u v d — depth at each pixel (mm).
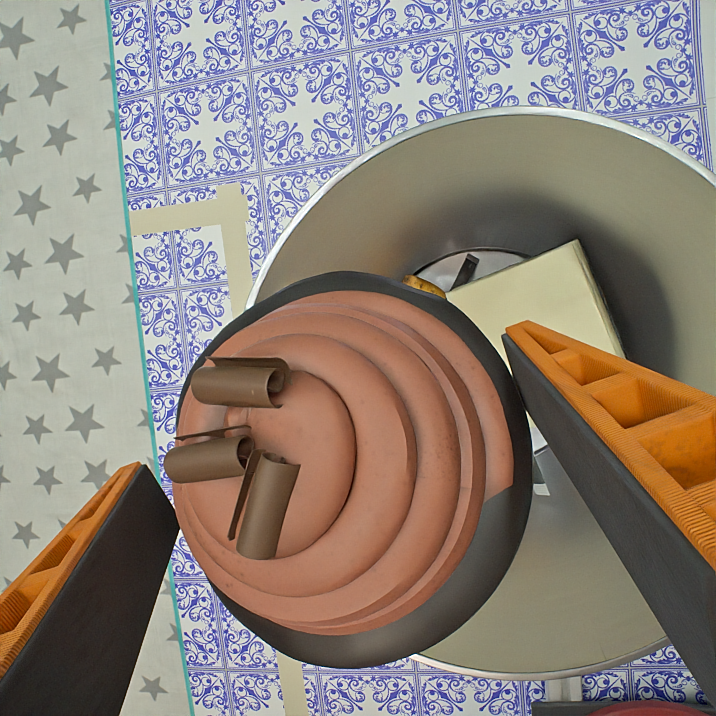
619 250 339
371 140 521
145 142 562
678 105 473
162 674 591
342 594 75
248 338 85
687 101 471
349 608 75
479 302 383
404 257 432
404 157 247
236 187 547
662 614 52
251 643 571
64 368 591
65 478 598
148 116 559
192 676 586
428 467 74
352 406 73
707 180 203
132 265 570
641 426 55
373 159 234
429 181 290
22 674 58
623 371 66
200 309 561
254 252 548
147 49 556
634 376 64
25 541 613
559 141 242
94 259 577
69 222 580
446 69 506
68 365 590
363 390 73
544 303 360
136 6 556
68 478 597
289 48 530
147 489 95
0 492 615
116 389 581
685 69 470
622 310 402
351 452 72
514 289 368
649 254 307
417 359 80
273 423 72
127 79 562
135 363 575
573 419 62
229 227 550
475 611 84
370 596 74
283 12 529
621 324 415
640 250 313
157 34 553
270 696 571
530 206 350
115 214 570
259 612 80
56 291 587
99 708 66
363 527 71
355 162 225
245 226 548
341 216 270
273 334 84
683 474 55
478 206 359
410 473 71
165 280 566
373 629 85
